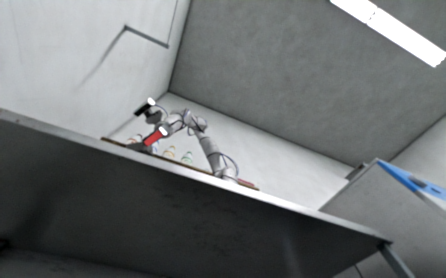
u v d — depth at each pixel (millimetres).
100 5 713
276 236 536
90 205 471
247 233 530
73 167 400
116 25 855
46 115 660
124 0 843
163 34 1488
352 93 2379
